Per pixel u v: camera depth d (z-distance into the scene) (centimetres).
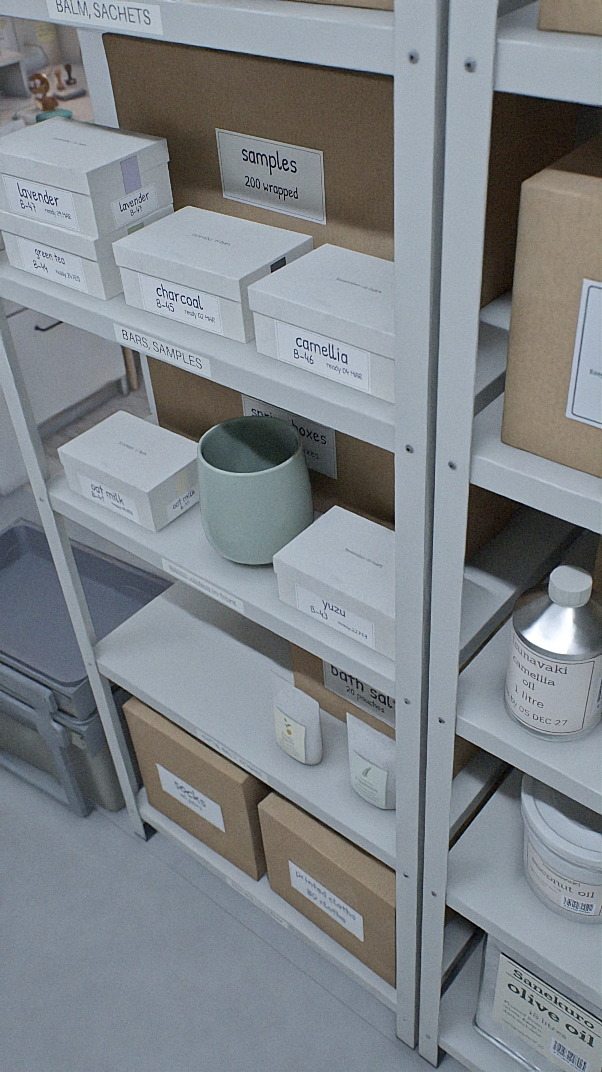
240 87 106.4
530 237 73.2
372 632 113.5
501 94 92.6
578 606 95.4
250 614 124.6
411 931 142.3
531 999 140.3
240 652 166.2
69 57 331.5
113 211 108.5
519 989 141.0
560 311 74.8
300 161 106.0
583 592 94.3
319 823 158.9
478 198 70.6
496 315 104.3
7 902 192.4
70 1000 176.6
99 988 178.0
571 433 80.3
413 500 92.4
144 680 162.6
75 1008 175.4
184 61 109.7
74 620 162.7
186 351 103.7
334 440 125.7
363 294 93.7
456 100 67.7
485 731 105.3
